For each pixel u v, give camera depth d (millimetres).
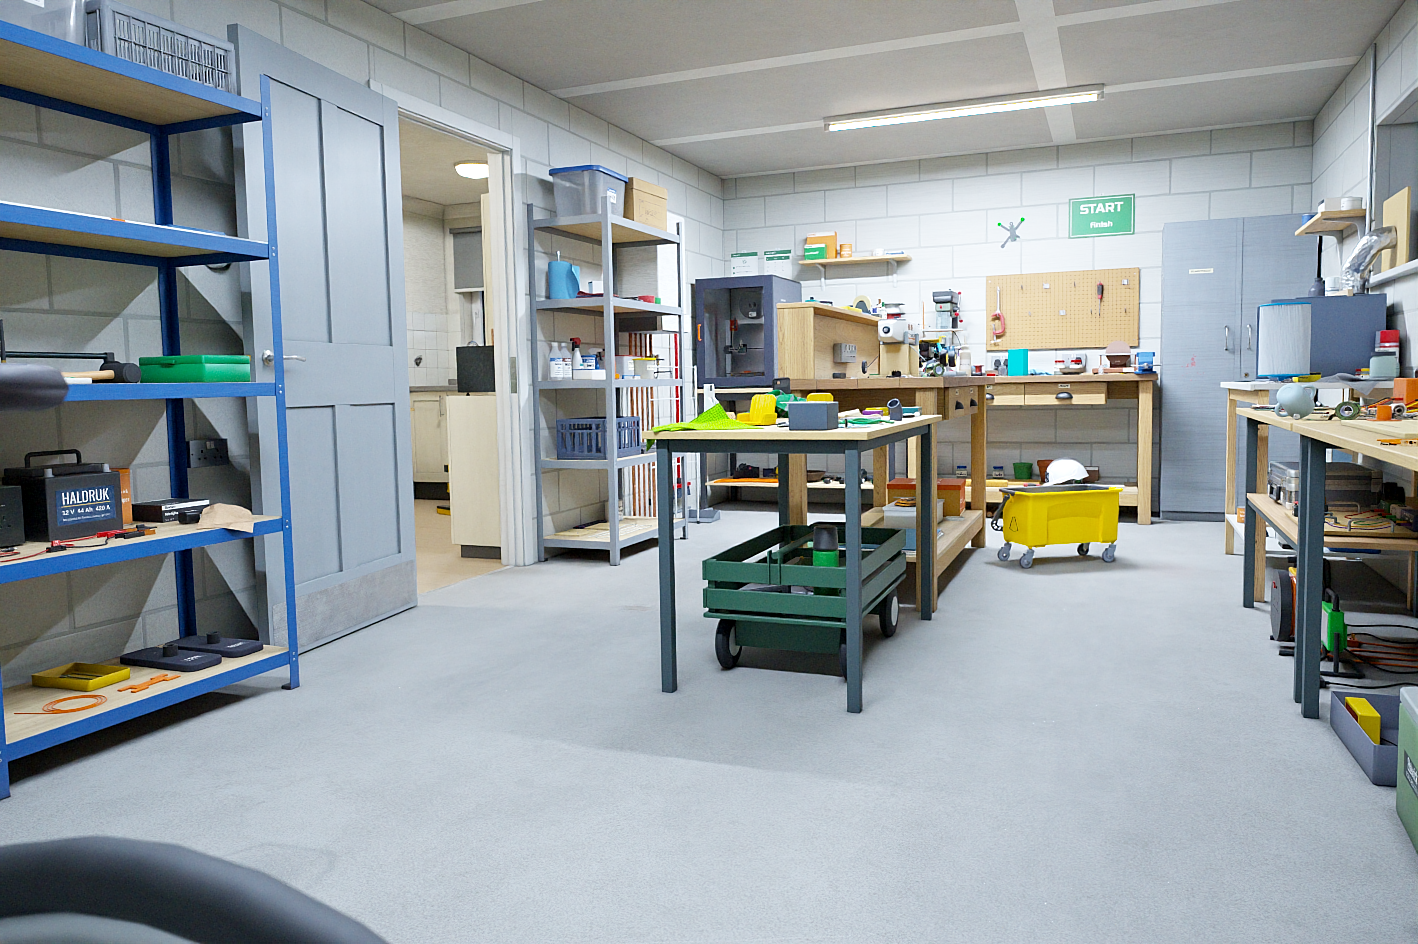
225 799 2211
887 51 4633
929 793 2172
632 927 1659
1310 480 2554
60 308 2806
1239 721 2583
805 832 1996
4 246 2655
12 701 2555
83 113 2853
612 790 2221
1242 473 5966
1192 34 4478
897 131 6133
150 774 2364
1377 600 3911
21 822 2111
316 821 2090
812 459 7383
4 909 476
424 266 8223
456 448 5261
